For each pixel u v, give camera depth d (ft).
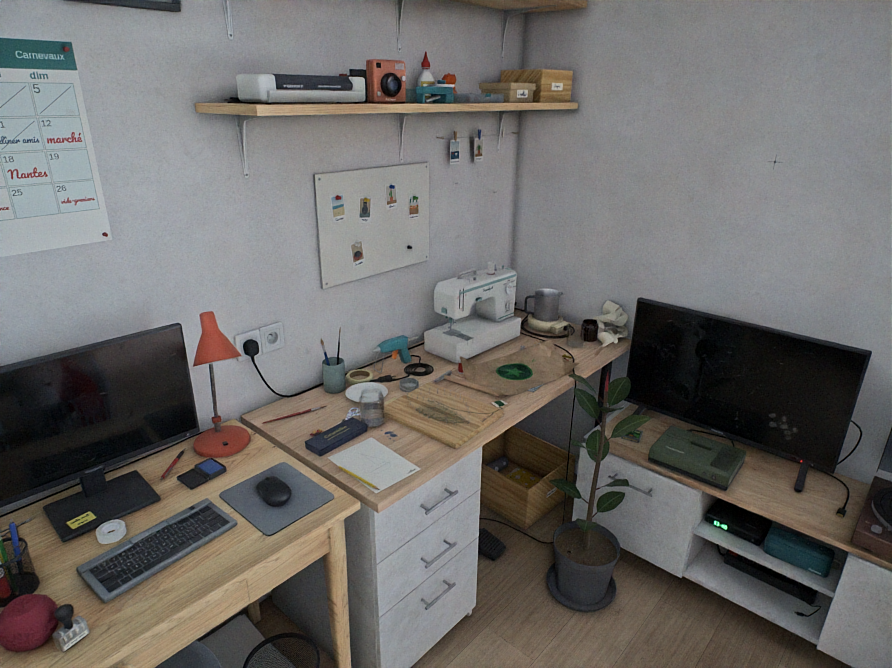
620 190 7.360
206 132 4.911
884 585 5.271
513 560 7.378
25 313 4.276
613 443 7.001
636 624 6.504
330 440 5.311
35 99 3.983
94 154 4.330
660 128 6.830
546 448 8.707
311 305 6.205
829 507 5.948
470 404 5.978
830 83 5.660
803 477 6.229
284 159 5.519
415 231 7.041
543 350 7.046
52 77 4.021
